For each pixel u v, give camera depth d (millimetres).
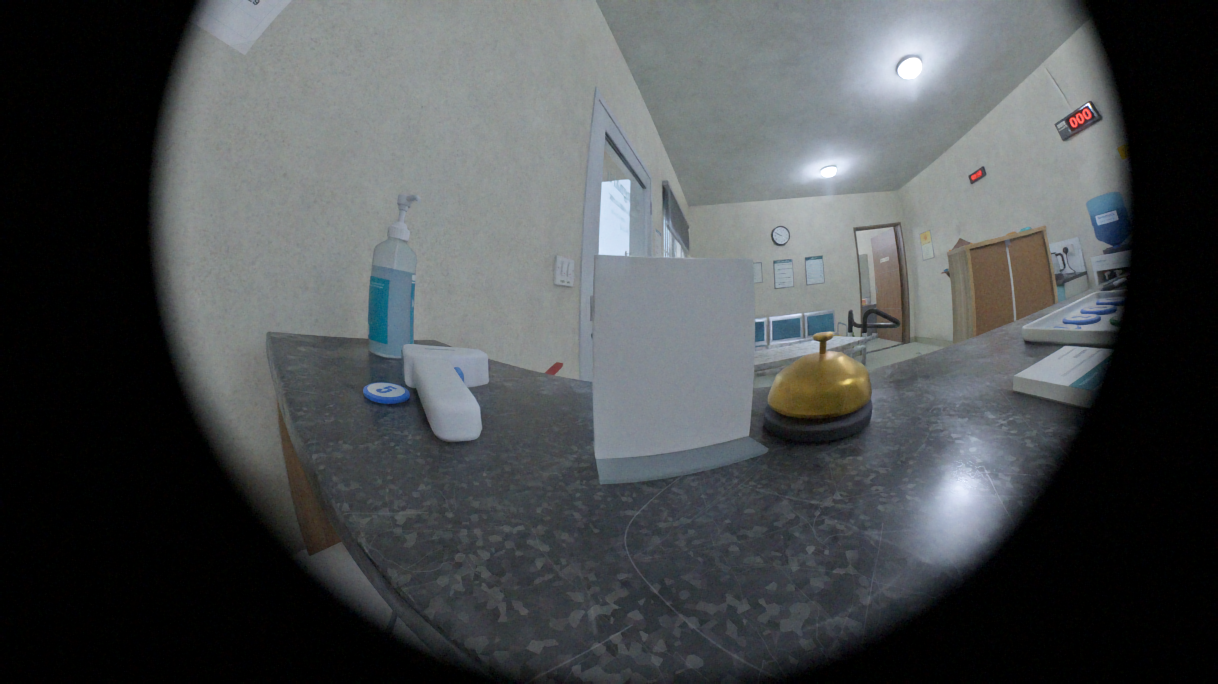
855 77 1654
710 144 2874
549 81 885
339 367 139
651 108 2331
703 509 77
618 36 1582
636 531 64
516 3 669
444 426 108
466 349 244
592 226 1161
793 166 3243
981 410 62
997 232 1459
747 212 4486
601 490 94
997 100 1199
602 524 68
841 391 123
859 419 111
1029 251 594
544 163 854
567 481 99
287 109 162
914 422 91
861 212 3892
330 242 240
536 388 255
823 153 2866
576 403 225
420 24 371
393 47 324
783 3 1212
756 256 4252
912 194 3284
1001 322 644
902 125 2071
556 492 88
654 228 2237
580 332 961
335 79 229
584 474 108
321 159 226
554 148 915
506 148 680
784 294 3957
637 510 79
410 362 173
